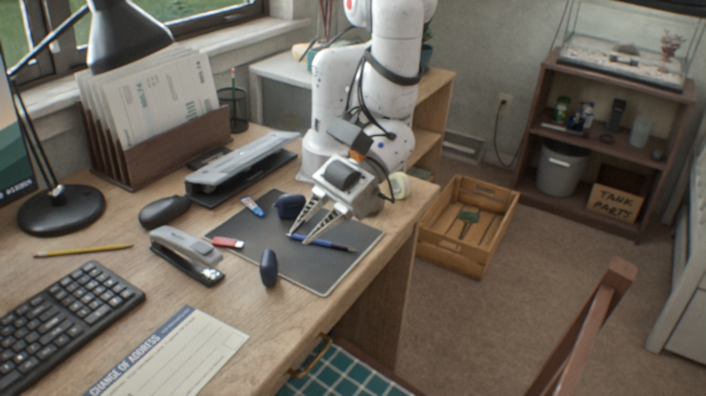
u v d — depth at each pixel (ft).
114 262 2.827
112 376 2.177
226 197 3.370
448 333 5.680
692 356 5.209
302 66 4.688
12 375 2.059
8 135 2.577
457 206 7.843
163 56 3.668
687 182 7.224
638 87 6.279
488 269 6.649
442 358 5.378
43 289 2.612
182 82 3.664
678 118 6.630
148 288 2.663
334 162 2.775
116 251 2.909
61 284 2.542
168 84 3.564
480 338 5.633
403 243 3.688
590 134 7.277
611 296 2.014
